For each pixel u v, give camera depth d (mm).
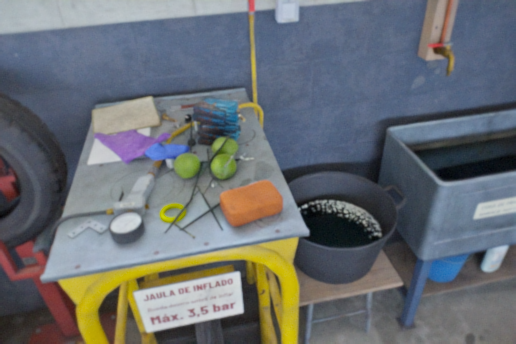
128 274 771
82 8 1228
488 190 1326
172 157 1012
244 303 1891
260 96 1518
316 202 1693
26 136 1046
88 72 1340
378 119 1693
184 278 824
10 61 1271
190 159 954
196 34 1342
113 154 1088
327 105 1602
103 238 820
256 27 1370
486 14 1517
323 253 1347
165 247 791
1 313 1884
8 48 1249
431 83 1644
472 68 1643
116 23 1273
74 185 979
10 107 1054
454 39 1550
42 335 1792
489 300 1855
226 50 1393
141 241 808
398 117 1708
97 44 1296
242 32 1369
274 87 1509
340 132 1691
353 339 1724
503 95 1757
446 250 1473
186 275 830
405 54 1544
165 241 805
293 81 1511
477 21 1526
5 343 1776
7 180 1292
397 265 1844
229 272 831
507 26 1565
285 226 826
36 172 1093
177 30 1322
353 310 1843
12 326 1845
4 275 1759
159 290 807
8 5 1184
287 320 970
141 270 772
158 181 979
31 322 1857
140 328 1435
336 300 1891
